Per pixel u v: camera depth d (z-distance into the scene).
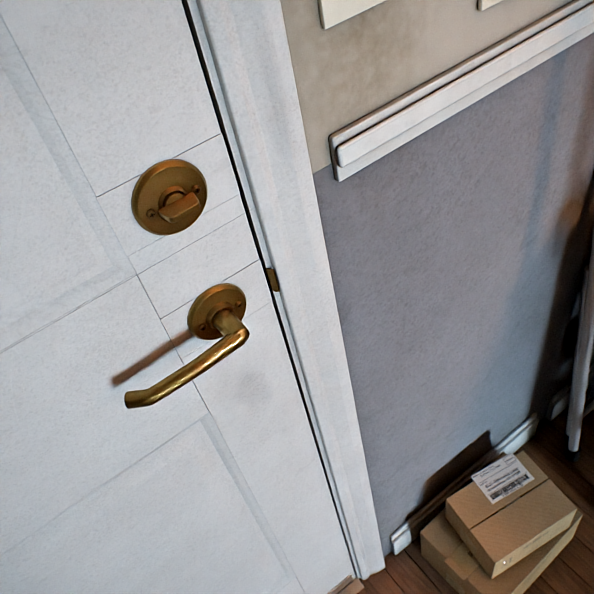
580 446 1.367
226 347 0.528
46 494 0.566
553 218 0.880
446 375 0.957
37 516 0.575
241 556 0.884
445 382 0.970
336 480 0.905
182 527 0.744
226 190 0.498
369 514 1.043
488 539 1.057
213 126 0.457
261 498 0.819
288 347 0.671
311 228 0.557
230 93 0.438
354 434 0.840
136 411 0.578
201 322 0.555
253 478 0.778
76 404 0.527
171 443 0.650
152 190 0.448
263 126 0.470
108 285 0.481
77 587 0.681
